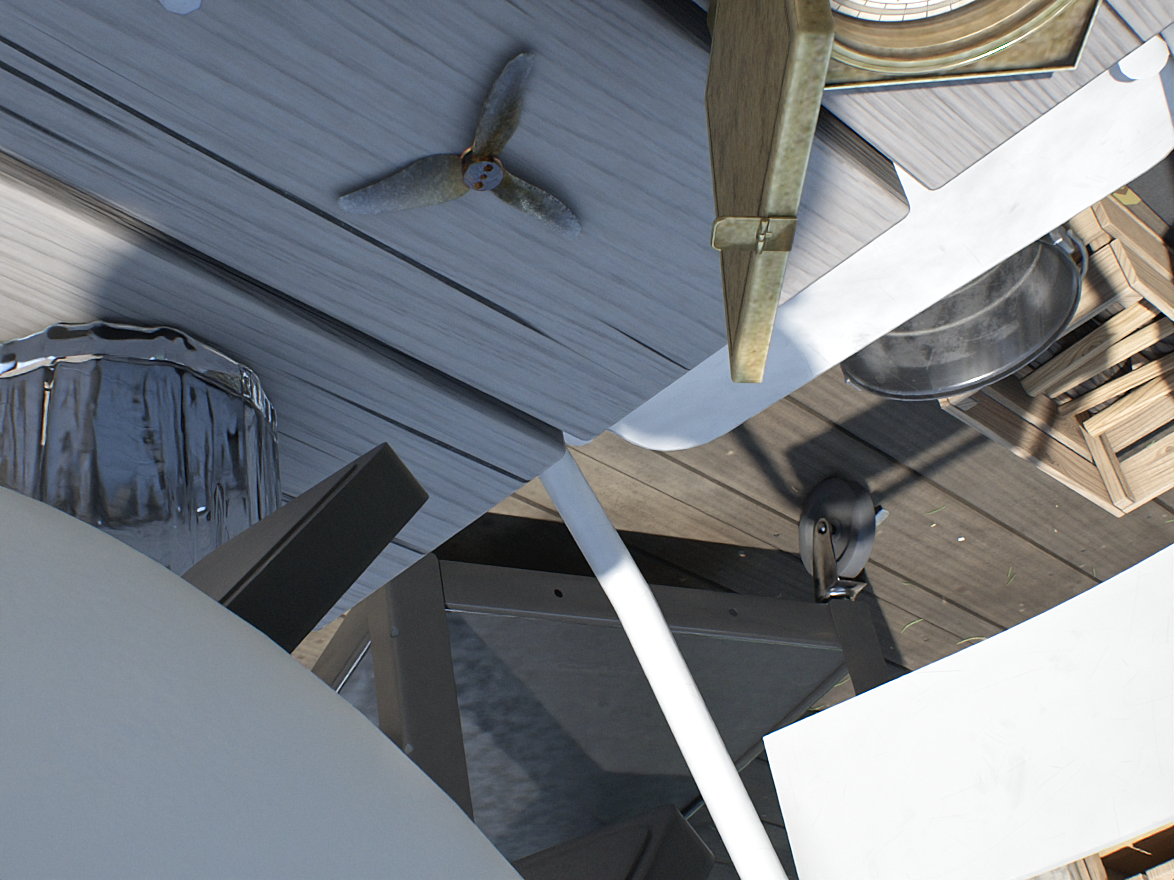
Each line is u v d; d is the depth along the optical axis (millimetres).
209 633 64
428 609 1512
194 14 306
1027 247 1360
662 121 348
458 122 339
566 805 1964
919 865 809
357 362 395
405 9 313
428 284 377
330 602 85
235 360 387
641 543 1883
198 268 364
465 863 65
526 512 1792
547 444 437
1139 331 1593
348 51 319
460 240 367
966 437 1819
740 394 913
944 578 2071
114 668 60
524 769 1863
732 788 839
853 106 354
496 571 1580
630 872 95
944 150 370
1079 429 1753
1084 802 776
